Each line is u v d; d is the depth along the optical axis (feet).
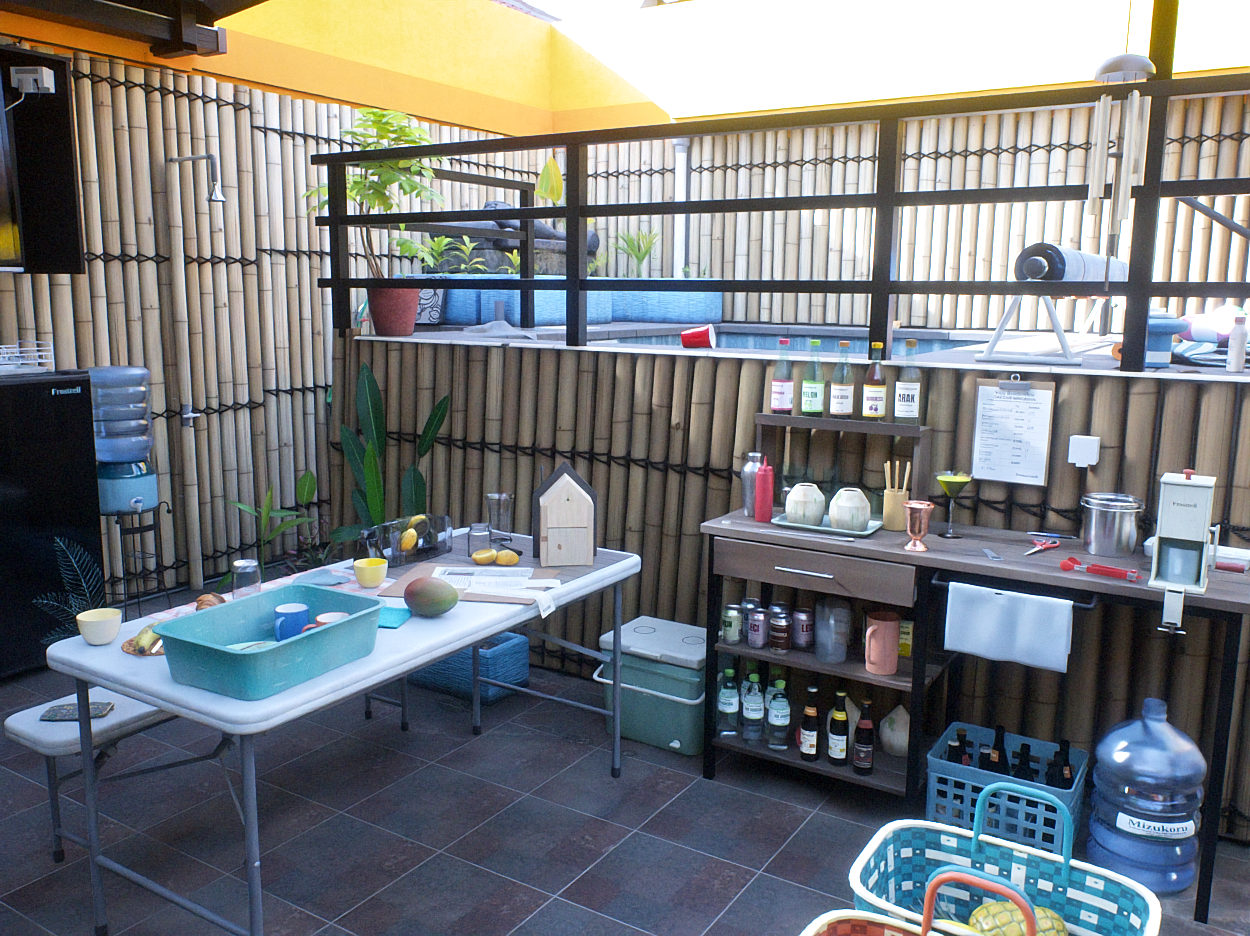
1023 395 10.180
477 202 23.076
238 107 17.724
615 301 23.528
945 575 9.334
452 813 10.234
